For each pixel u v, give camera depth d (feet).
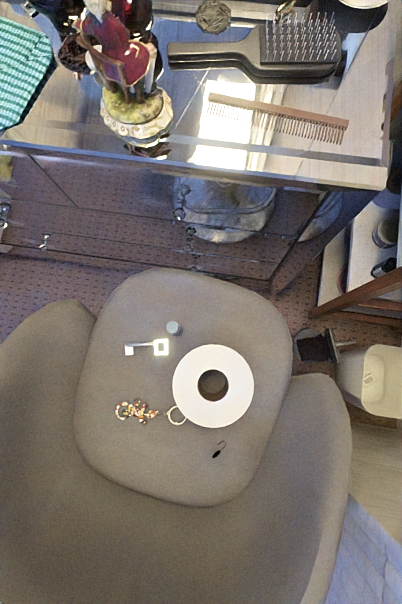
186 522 1.704
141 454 1.796
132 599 1.237
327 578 1.119
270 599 1.174
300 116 1.487
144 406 1.823
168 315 1.911
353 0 1.571
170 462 1.784
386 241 2.741
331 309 3.216
